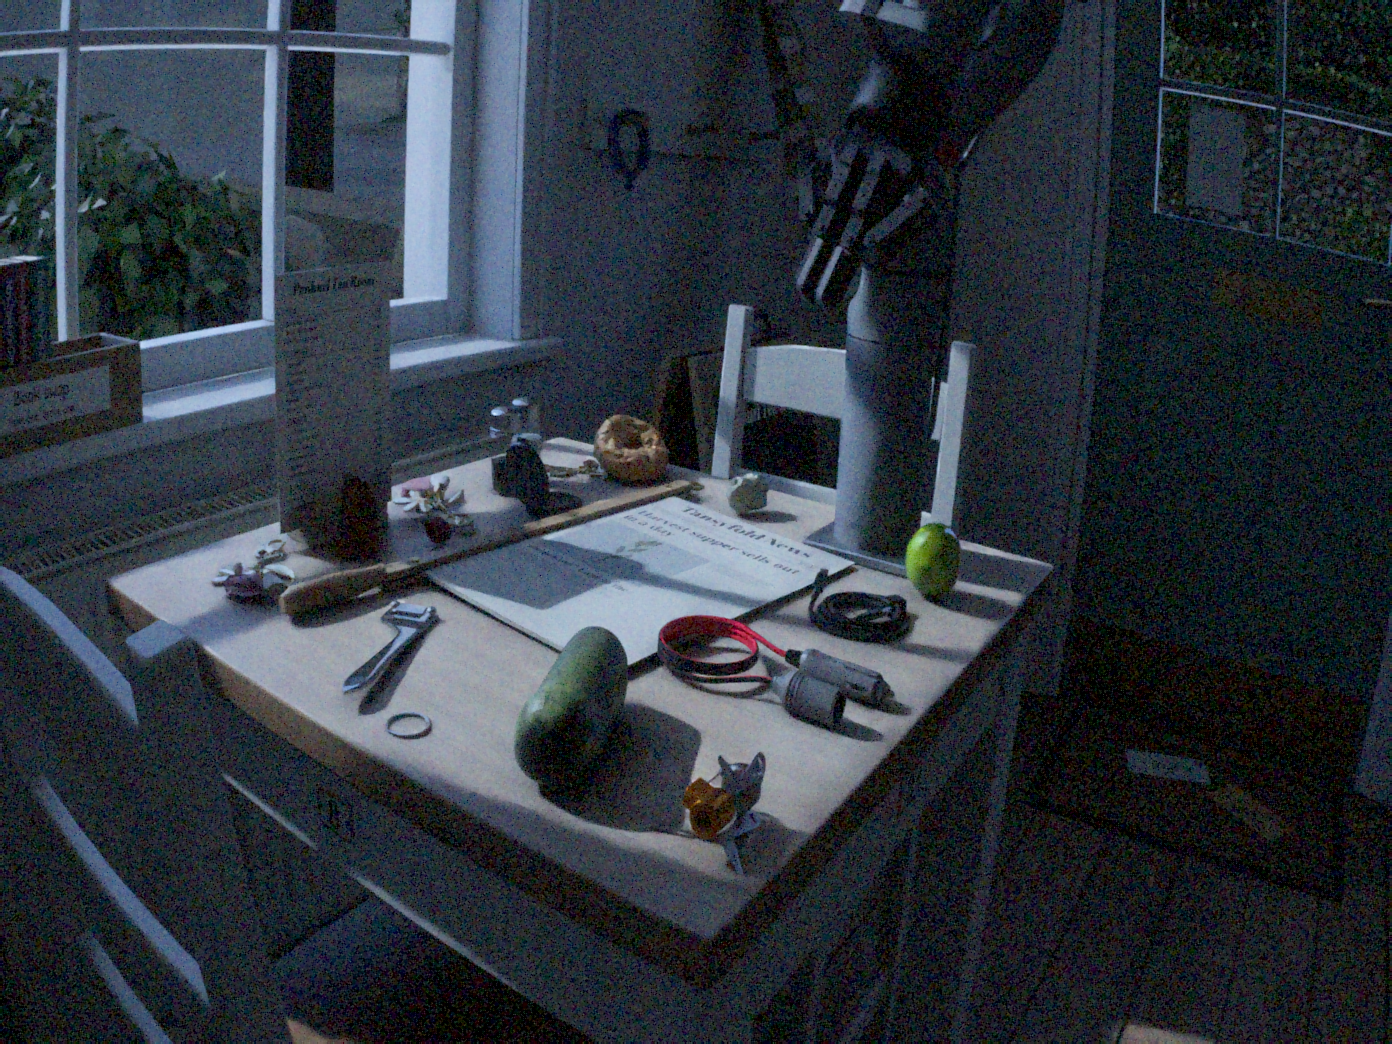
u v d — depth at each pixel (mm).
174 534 1209
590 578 954
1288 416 2241
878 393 1021
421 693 752
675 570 988
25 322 1052
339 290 1003
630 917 556
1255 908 1851
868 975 1729
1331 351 2140
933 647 877
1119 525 2552
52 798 635
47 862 668
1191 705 2499
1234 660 2412
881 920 1466
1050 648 2703
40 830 661
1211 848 2041
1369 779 2197
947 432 1330
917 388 1022
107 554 1123
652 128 2023
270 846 1404
